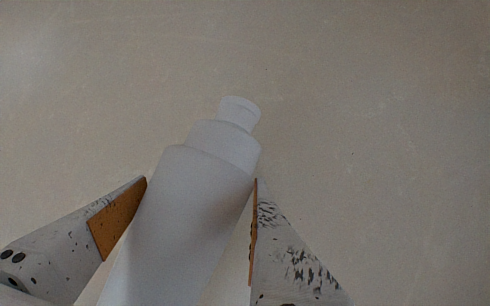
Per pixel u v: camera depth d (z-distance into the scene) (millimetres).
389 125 138
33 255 67
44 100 220
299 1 157
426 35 129
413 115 133
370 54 142
